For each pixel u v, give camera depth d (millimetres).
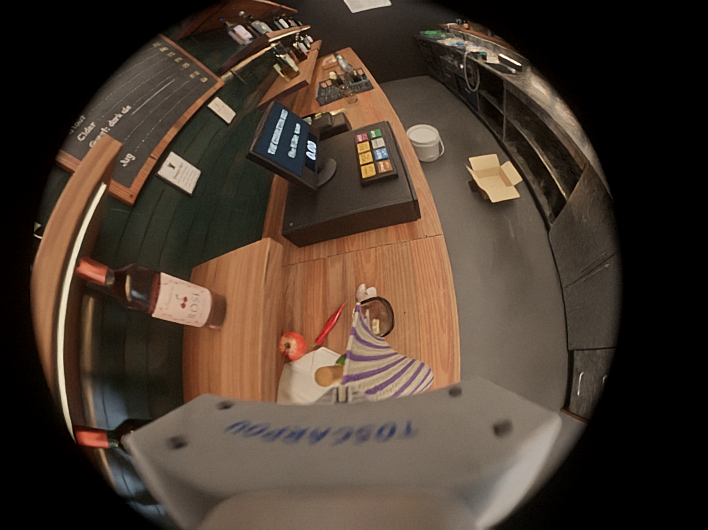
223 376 332
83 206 85
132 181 303
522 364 868
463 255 1299
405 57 1741
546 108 334
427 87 1899
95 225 175
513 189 1060
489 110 1192
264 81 842
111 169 126
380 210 559
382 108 825
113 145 101
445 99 1698
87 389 157
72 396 80
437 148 1478
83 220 93
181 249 472
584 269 468
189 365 400
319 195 665
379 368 227
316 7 920
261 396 286
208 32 345
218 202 600
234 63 505
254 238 745
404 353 513
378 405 71
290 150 516
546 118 384
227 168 636
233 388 313
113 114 176
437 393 70
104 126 167
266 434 53
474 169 1262
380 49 1681
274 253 374
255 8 354
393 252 607
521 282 1017
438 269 529
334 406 75
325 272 701
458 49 690
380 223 622
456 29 666
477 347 1091
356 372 171
